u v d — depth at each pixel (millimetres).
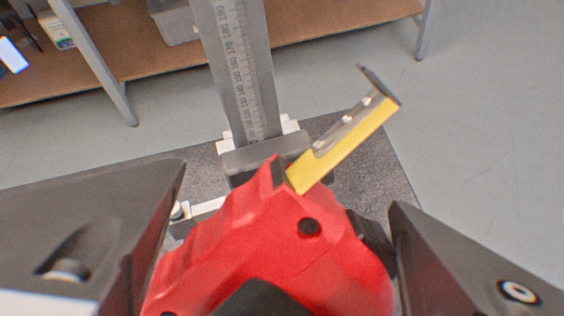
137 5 1904
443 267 88
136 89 1883
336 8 1753
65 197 81
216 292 106
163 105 1811
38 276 58
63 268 60
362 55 1861
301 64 1868
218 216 117
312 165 104
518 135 1545
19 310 50
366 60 1841
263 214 100
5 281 56
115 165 521
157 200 88
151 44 1741
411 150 1554
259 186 108
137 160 522
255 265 104
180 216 317
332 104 1719
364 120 99
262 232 101
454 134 1575
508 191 1424
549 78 1681
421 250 99
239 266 104
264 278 104
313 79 1809
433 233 103
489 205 1402
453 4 1991
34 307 51
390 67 1803
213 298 107
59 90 1637
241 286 97
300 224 101
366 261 106
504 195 1417
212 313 99
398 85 1741
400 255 112
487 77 1716
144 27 1809
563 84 1657
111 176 95
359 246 106
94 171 519
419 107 1664
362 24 1682
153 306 109
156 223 87
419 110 1656
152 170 103
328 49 1905
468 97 1668
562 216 1357
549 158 1479
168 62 1668
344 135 101
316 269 103
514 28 1859
